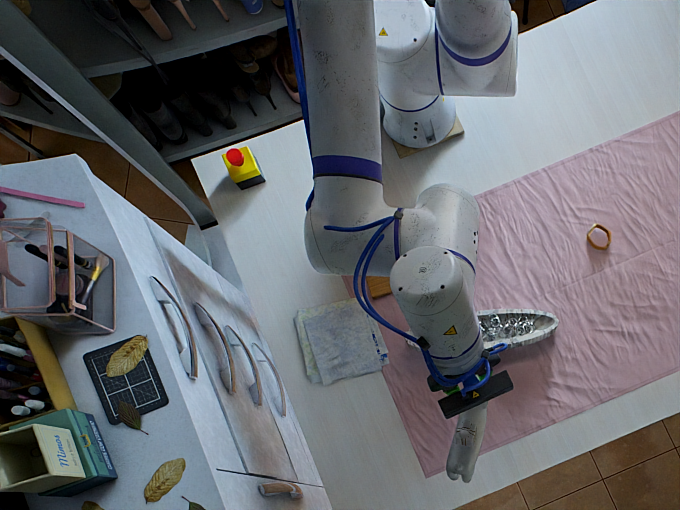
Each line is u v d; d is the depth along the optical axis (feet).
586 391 4.906
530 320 4.834
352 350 4.921
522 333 4.753
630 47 5.342
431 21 4.322
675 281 5.037
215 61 7.413
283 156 5.209
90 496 4.414
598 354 4.950
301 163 5.200
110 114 6.553
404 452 4.842
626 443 7.828
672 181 5.163
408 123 4.951
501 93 4.595
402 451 4.844
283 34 7.521
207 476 4.431
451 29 4.027
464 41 4.078
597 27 5.369
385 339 4.974
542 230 5.106
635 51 5.337
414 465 4.827
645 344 4.961
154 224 5.521
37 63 6.118
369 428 4.871
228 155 4.928
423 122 4.964
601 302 5.014
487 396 3.138
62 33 6.447
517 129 5.240
